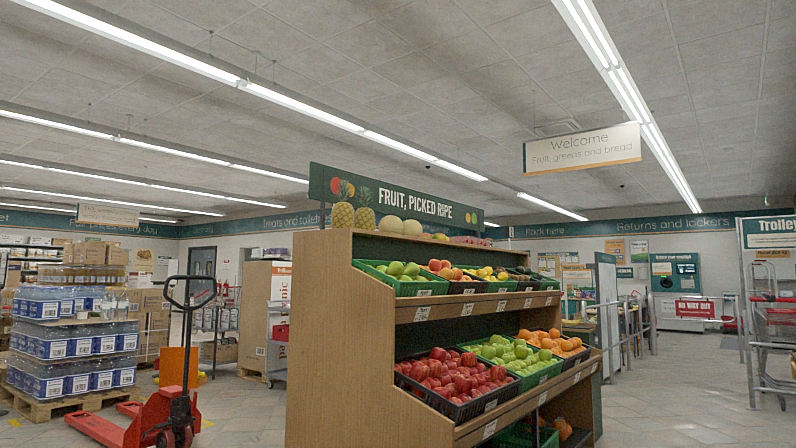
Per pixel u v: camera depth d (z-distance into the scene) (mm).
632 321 7688
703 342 8893
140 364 6003
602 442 3356
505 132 6030
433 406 1755
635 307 7265
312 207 11282
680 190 8176
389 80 4479
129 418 3804
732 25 3455
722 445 3320
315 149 6928
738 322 6706
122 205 12686
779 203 10239
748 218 4418
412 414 1697
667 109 5161
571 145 4374
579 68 4184
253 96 4912
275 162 7742
